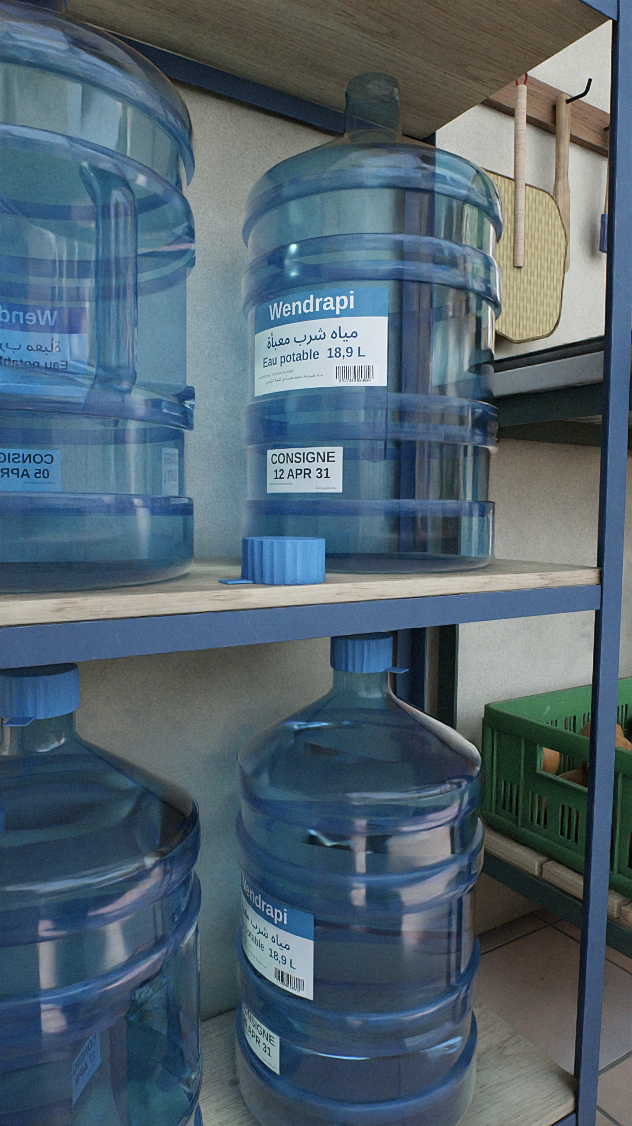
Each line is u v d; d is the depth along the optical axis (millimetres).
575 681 1236
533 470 1147
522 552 1146
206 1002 899
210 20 727
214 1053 823
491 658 1125
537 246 1039
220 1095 763
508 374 883
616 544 724
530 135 1099
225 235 848
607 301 734
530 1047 836
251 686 904
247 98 831
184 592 492
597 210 1191
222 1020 878
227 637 506
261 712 914
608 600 723
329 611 550
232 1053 824
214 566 709
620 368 710
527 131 1095
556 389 845
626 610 1299
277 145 875
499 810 979
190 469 844
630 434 1231
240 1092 767
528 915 1206
